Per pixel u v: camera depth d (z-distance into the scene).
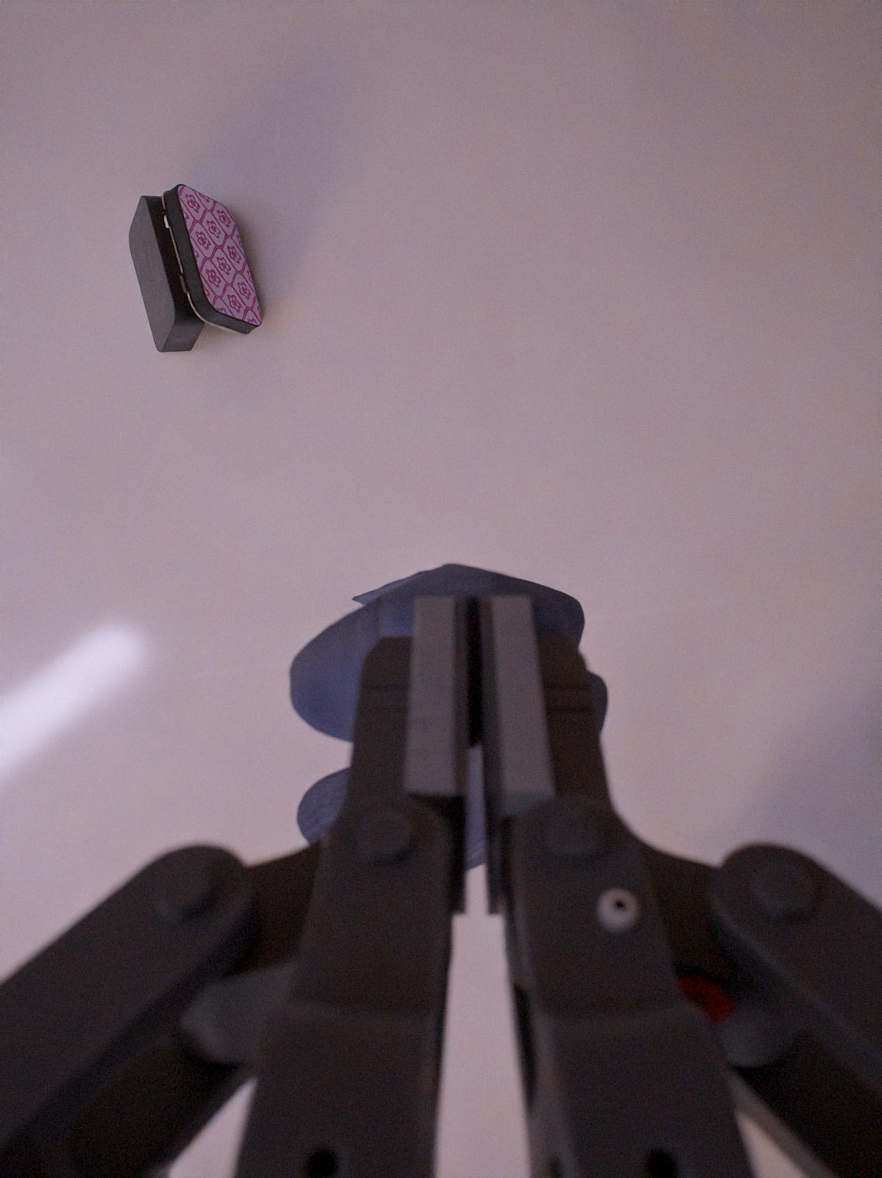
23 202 0.616
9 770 0.571
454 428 0.586
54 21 0.631
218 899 0.079
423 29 0.619
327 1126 0.059
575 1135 0.058
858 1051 0.069
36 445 0.595
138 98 0.621
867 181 0.594
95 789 0.568
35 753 0.572
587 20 0.615
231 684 0.572
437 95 0.613
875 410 0.576
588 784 0.096
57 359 0.602
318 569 0.578
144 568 0.583
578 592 0.570
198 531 0.584
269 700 0.570
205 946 0.076
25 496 0.592
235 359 0.597
